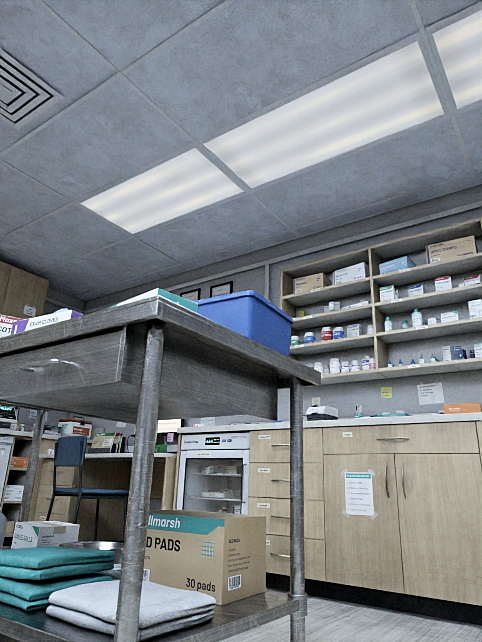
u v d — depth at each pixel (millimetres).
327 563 2438
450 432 2283
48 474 3960
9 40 2279
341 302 3523
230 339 1120
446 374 2948
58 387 1078
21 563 1106
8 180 3340
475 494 2147
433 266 2988
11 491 3877
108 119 2741
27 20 2177
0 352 1246
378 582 2273
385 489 2380
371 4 2038
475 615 2080
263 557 1345
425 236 3095
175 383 1089
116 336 1009
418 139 2805
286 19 2117
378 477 2417
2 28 2219
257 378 1384
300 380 1471
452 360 2745
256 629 1877
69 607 975
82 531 3753
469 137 2773
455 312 2853
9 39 2274
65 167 3177
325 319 3410
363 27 2140
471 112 2591
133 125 2780
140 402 935
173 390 1079
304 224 3754
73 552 1166
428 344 3059
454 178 3130
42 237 4110
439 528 2190
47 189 3426
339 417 3273
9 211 3728
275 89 2492
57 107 2680
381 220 3540
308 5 2052
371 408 3161
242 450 2955
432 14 2075
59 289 5213
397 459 2389
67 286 5150
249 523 1313
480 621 2063
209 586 1189
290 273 3703
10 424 4136
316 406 3377
